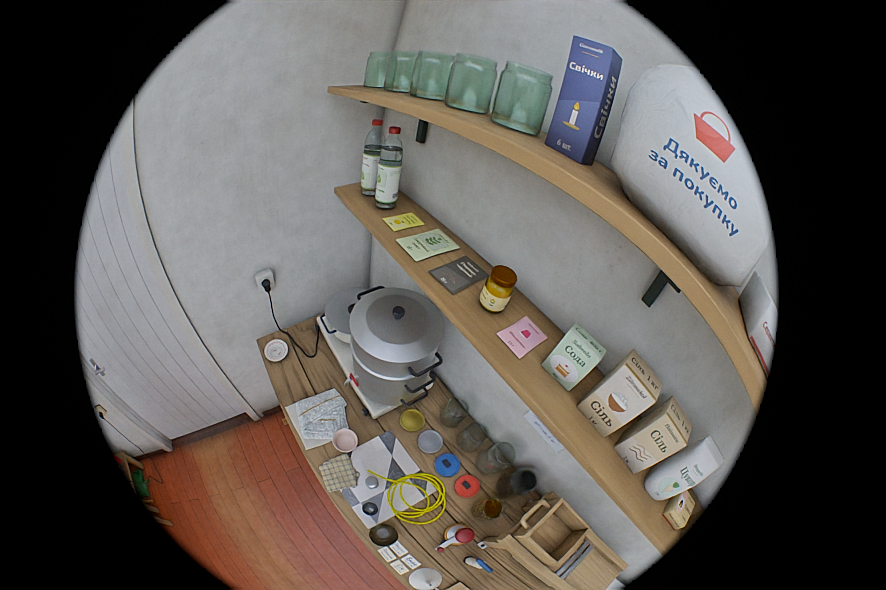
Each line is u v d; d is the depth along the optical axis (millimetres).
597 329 518
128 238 505
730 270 139
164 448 1030
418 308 838
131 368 721
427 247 712
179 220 615
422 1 477
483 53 466
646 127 172
